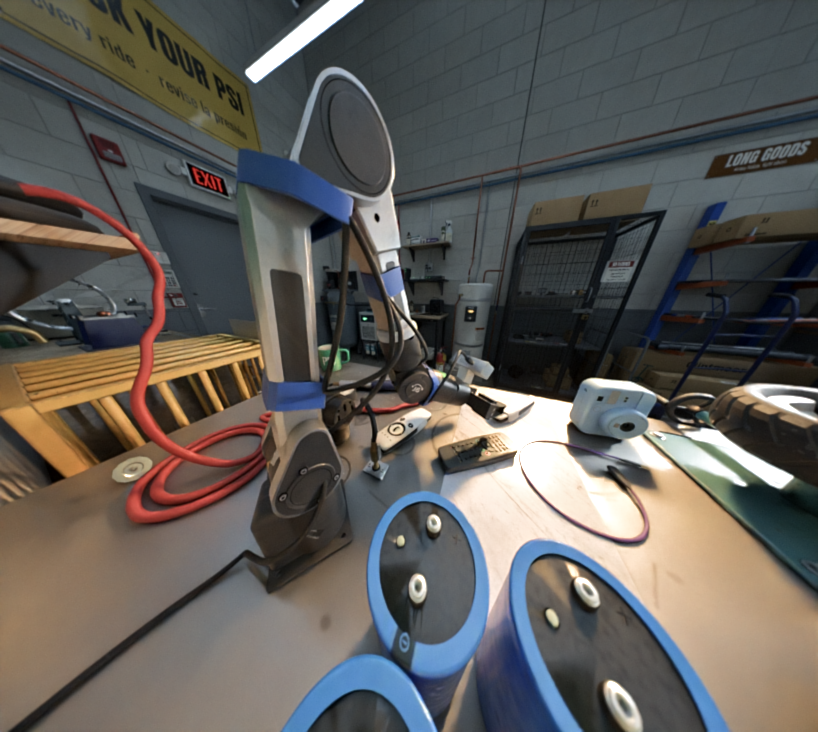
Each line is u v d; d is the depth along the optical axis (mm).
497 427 412
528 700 80
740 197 1573
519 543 220
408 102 2253
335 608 174
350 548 215
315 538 202
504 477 299
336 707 70
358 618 169
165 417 760
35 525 235
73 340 1105
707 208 1649
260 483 289
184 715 130
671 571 199
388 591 97
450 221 2390
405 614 90
